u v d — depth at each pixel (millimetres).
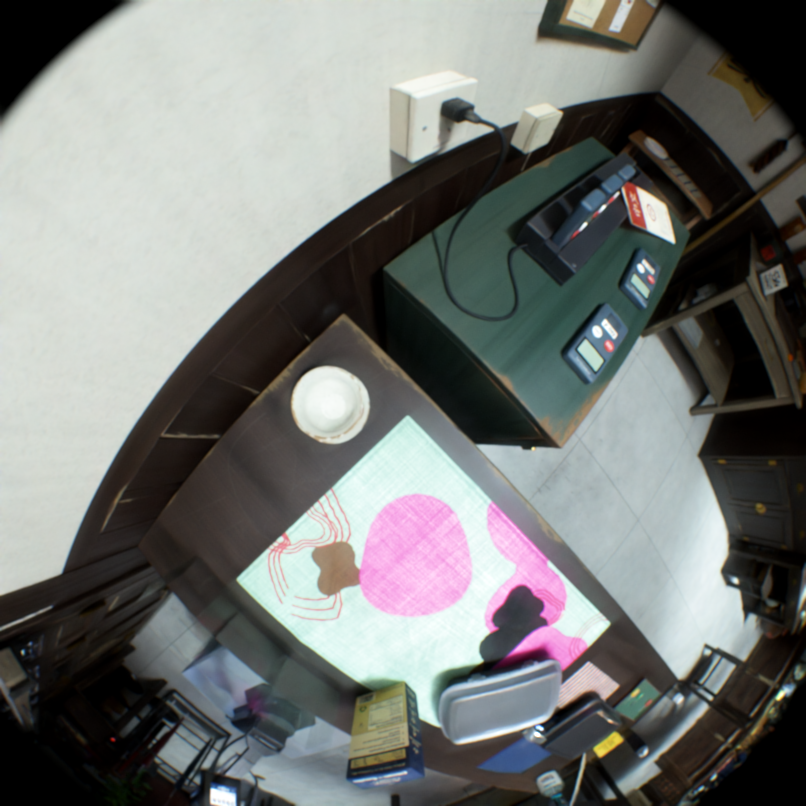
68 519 232
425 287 409
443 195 414
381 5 73
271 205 216
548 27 110
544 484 1232
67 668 332
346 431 400
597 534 1215
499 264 414
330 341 472
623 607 1180
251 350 389
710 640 1129
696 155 534
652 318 1308
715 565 1192
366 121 193
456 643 434
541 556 448
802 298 412
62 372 144
